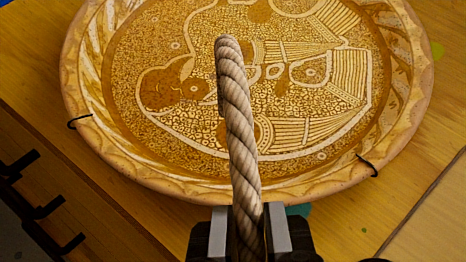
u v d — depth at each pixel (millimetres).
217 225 167
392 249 394
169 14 517
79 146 454
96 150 400
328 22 508
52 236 1295
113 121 435
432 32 521
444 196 418
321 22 508
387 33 484
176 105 452
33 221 686
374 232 405
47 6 550
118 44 494
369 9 503
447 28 523
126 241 498
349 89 460
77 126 413
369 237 403
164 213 417
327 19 511
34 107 478
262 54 486
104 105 444
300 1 526
